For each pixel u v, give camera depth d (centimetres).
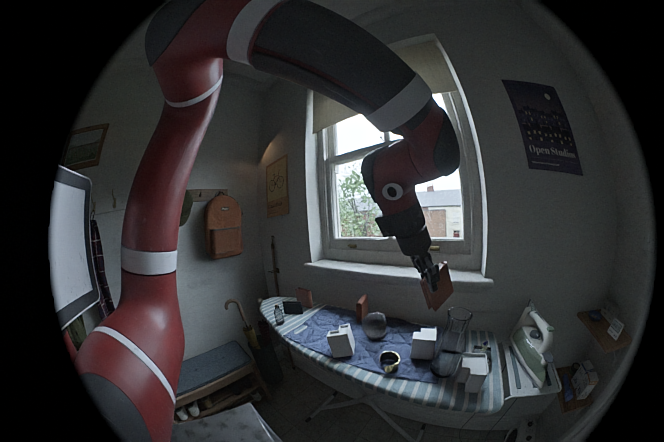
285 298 98.8
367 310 76.6
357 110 15.0
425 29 39.0
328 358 49.3
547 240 36.6
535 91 23.7
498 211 47.7
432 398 29.2
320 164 102.8
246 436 17.9
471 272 61.9
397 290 74.6
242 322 117.6
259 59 8.0
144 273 10.9
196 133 15.6
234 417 22.3
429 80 52.8
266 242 130.3
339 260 104.5
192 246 86.7
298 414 83.1
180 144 13.7
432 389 32.1
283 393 102.0
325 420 79.9
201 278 91.9
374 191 31.7
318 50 8.1
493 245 50.3
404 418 77.1
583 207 23.4
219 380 62.9
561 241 32.5
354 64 9.5
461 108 54.1
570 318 27.7
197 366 64.7
